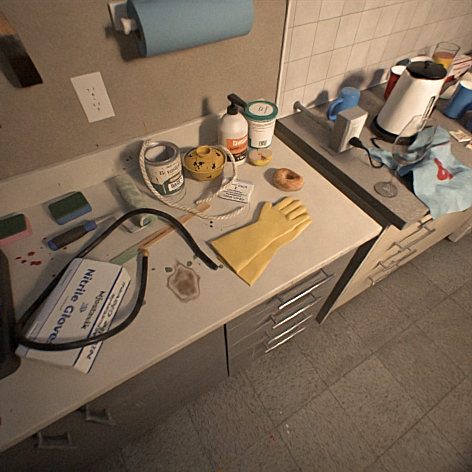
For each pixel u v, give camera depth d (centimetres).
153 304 64.2
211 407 129.1
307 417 126.7
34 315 62.7
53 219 79.7
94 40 65.1
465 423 125.0
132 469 116.0
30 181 77.6
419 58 119.9
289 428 124.2
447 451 119.0
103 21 63.6
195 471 115.5
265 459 117.8
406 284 166.5
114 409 75.4
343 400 130.6
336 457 118.1
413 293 163.0
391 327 151.1
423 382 135.0
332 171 95.7
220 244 72.3
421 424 124.9
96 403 65.6
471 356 142.0
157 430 124.0
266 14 81.3
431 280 168.0
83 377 55.1
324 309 140.3
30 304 64.3
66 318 55.5
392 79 113.2
